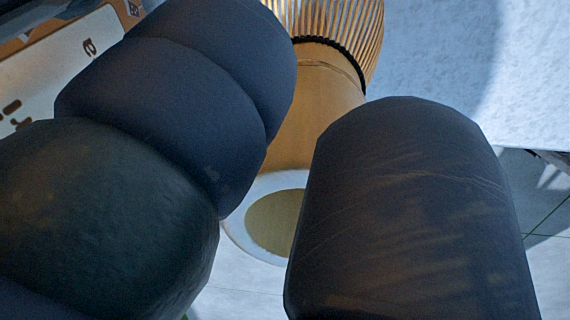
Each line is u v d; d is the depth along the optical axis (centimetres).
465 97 13.9
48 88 7.6
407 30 12.2
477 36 12.1
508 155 126.1
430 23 12.0
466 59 12.7
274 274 224.0
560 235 156.8
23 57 7.0
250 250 5.2
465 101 14.1
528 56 12.4
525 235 160.0
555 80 12.9
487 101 13.9
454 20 11.8
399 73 13.5
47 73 7.5
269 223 5.6
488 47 12.3
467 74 13.2
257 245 5.1
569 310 209.4
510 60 12.6
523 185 136.4
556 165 104.3
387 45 12.7
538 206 144.3
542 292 197.3
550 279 185.8
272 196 6.1
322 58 6.1
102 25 9.5
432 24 12.0
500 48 12.3
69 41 8.2
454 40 12.3
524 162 127.6
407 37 12.4
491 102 13.9
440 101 14.2
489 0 11.2
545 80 13.0
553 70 12.6
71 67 8.3
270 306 266.5
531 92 13.4
